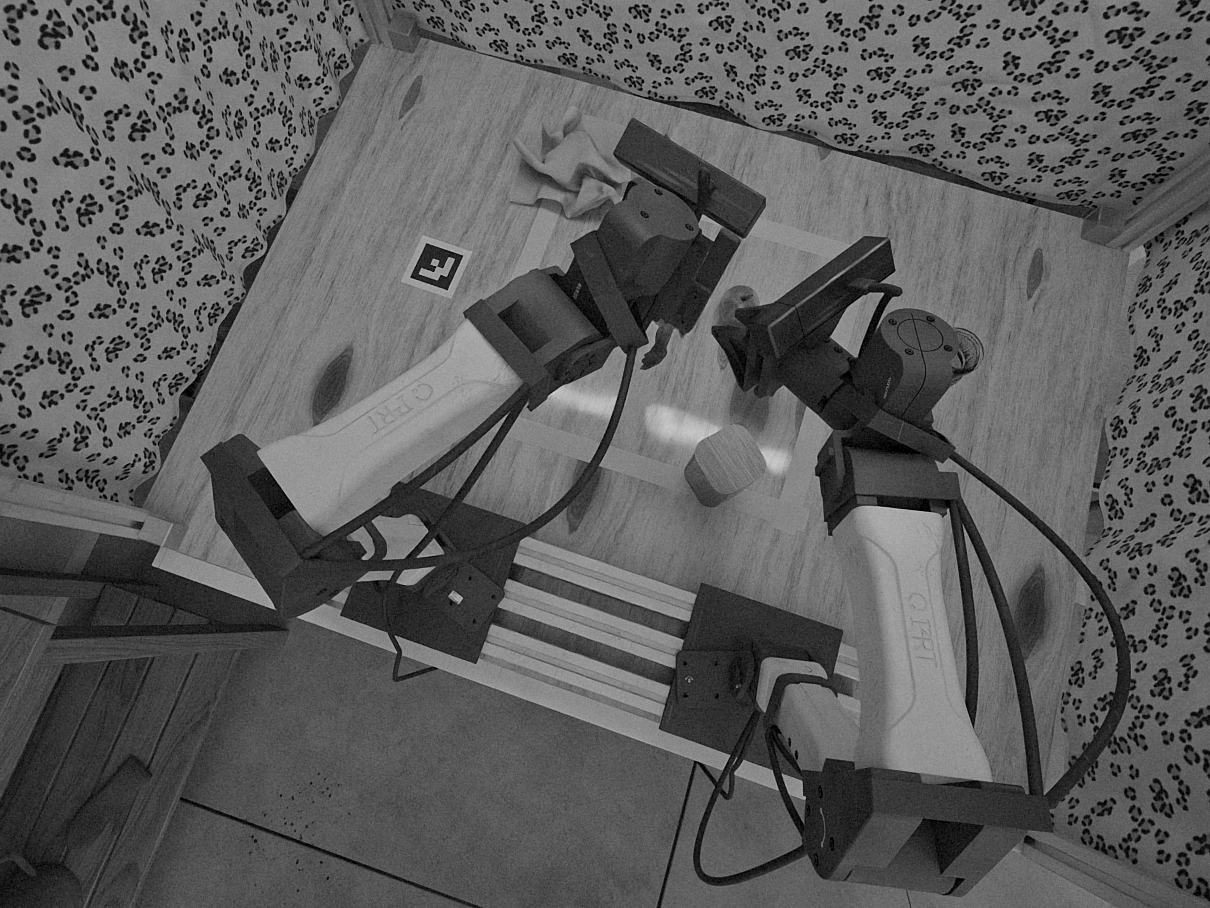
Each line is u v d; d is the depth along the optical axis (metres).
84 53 0.636
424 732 1.693
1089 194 0.964
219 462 0.378
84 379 0.755
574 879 1.612
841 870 0.395
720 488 0.782
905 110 0.927
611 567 0.831
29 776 1.472
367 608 0.816
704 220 0.989
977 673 0.404
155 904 1.608
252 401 0.929
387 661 1.734
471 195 1.003
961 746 0.370
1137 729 0.706
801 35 0.860
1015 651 0.386
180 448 0.914
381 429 0.398
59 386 0.732
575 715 0.832
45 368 0.705
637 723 0.829
